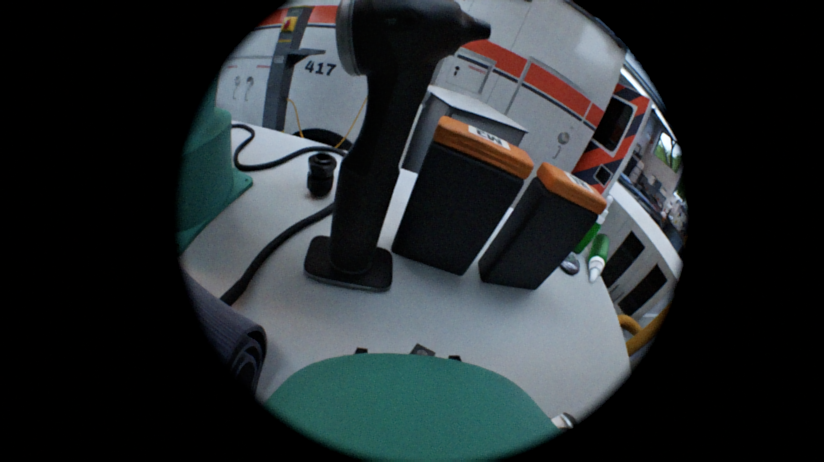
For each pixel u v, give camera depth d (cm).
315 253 17.1
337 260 16.1
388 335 15.0
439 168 16.0
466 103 98.3
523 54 135.7
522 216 18.2
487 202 16.9
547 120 163.2
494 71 146.5
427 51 8.2
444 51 8.6
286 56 102.0
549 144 174.4
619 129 536.8
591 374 15.9
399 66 8.7
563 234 18.4
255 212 18.3
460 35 8.0
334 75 152.3
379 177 12.5
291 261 16.4
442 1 6.8
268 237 17.0
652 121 486.1
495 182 16.0
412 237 19.6
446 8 7.0
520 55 136.5
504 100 158.6
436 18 7.0
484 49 137.4
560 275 27.2
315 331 13.2
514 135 103.0
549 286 24.8
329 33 130.9
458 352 15.6
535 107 158.6
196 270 11.1
